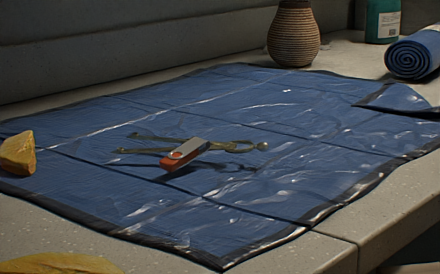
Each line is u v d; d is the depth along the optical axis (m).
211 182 0.737
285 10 1.274
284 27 1.270
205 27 1.339
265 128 0.924
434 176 0.760
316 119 0.965
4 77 1.026
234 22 1.401
